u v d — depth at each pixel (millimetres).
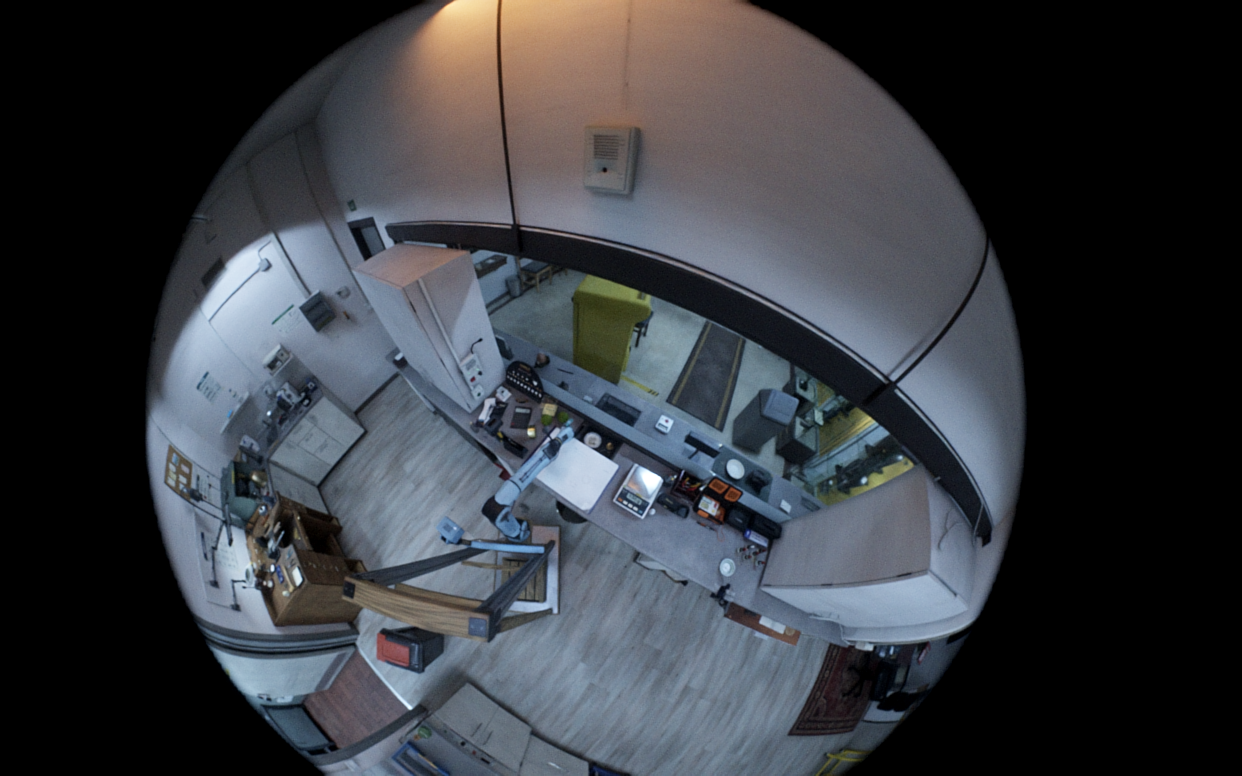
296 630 720
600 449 1530
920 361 269
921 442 351
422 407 2795
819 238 324
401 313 966
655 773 761
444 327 1070
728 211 410
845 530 652
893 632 397
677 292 631
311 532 1496
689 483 1288
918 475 390
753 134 249
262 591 653
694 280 575
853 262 302
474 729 768
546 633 1592
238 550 653
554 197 605
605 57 218
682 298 636
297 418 1607
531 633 1584
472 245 943
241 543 730
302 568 929
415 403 2827
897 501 450
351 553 1744
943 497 301
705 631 1570
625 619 1671
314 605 941
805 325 467
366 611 1457
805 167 239
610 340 2314
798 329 484
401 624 1468
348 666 1063
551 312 3909
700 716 1102
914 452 392
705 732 990
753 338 599
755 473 1295
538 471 1089
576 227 656
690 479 1301
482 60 253
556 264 806
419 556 1853
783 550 981
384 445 2472
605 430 1522
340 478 2179
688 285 596
